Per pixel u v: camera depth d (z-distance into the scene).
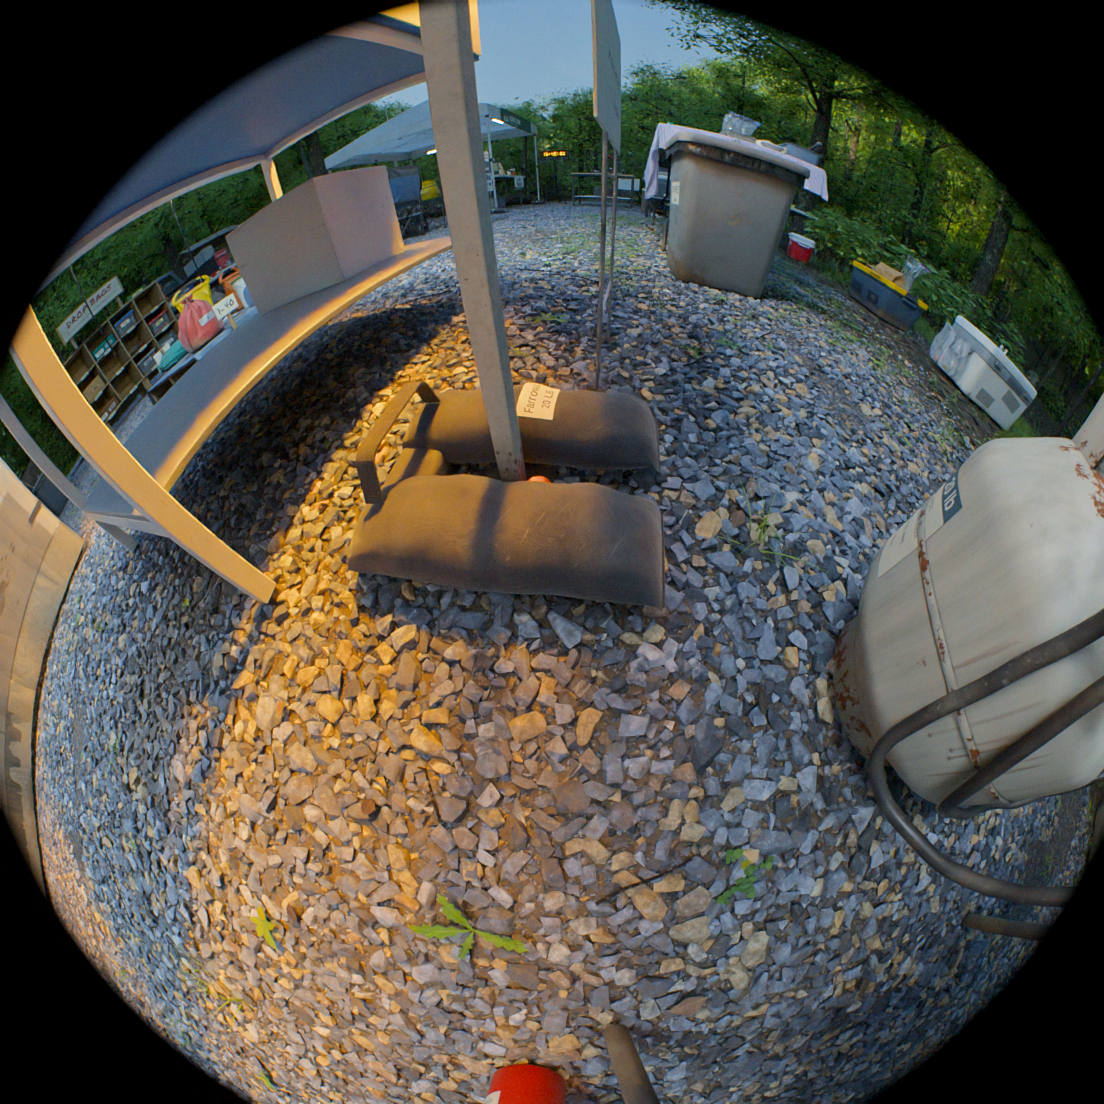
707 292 0.889
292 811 0.256
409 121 1.615
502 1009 0.170
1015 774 0.062
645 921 0.220
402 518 0.315
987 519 0.100
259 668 0.339
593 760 0.294
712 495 0.432
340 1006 0.141
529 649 0.347
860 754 0.273
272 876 0.219
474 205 0.133
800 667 0.326
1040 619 0.057
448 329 0.704
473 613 0.360
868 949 0.143
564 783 0.290
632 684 0.331
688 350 0.628
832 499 0.432
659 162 1.241
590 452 0.392
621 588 0.309
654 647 0.338
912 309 1.034
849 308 1.149
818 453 0.481
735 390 0.562
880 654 0.199
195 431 0.236
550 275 0.945
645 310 0.753
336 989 0.152
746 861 0.229
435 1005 0.165
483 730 0.311
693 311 0.760
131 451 0.289
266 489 0.480
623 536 0.305
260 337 0.380
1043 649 0.052
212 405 0.261
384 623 0.352
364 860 0.243
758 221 0.611
